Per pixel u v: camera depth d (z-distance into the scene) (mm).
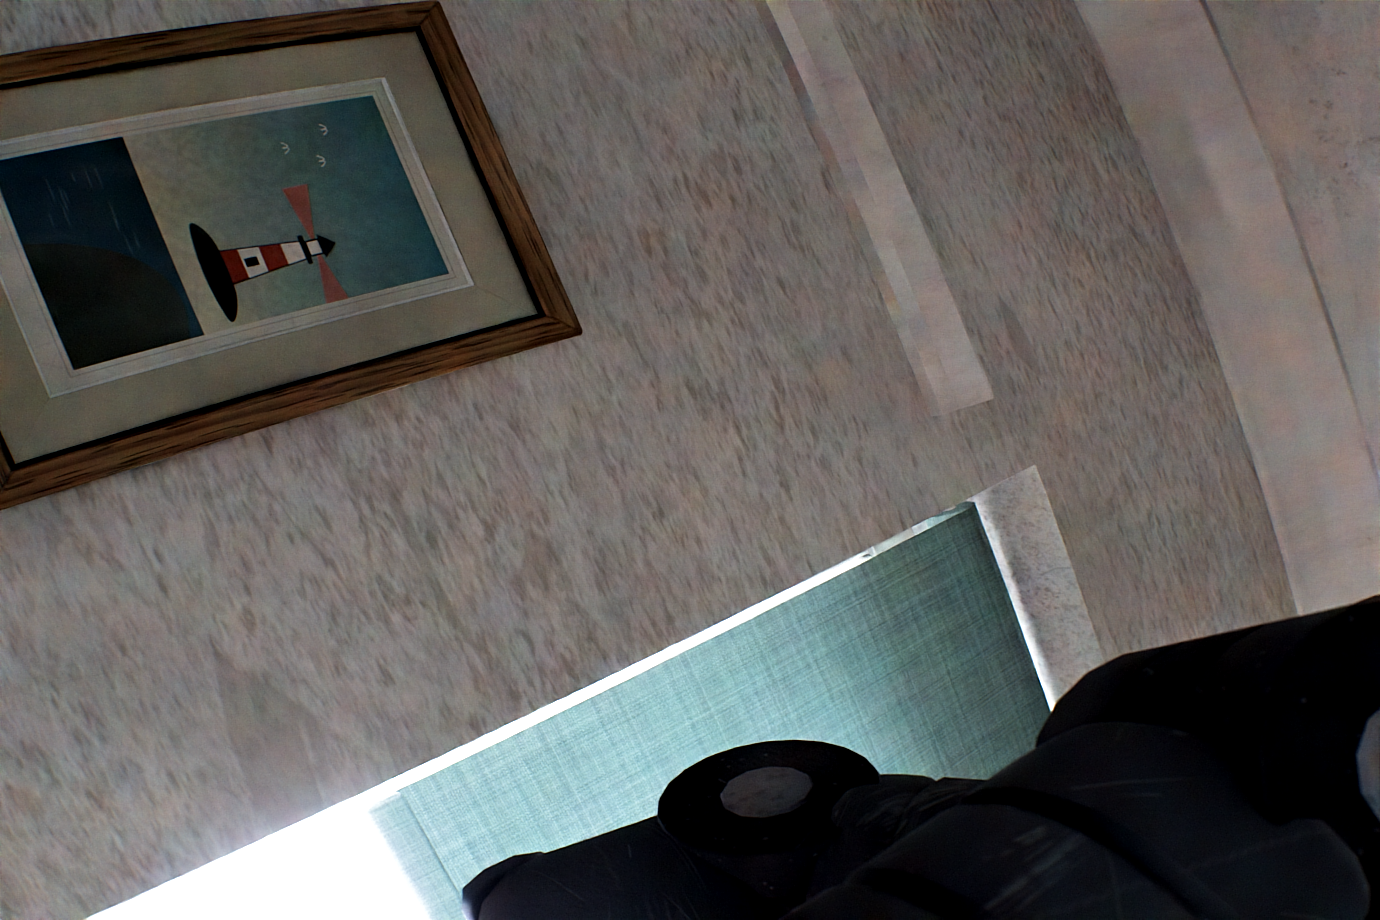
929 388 845
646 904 107
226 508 565
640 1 745
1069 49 1024
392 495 616
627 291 714
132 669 530
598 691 916
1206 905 60
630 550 696
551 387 677
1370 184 1009
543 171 689
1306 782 63
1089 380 971
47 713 505
